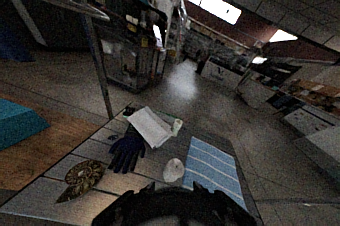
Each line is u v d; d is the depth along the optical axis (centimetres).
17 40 43.6
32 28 164.4
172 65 485.0
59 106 114.8
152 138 37.3
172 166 33.6
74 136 77.7
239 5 413.4
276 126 347.2
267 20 426.3
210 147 56.0
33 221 60.0
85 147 34.6
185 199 5.3
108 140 38.9
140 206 5.7
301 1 336.8
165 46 425.5
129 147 37.7
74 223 23.4
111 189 29.1
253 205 41.2
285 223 110.7
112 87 176.3
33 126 68.7
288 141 283.1
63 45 196.2
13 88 112.8
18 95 108.9
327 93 478.9
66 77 153.3
